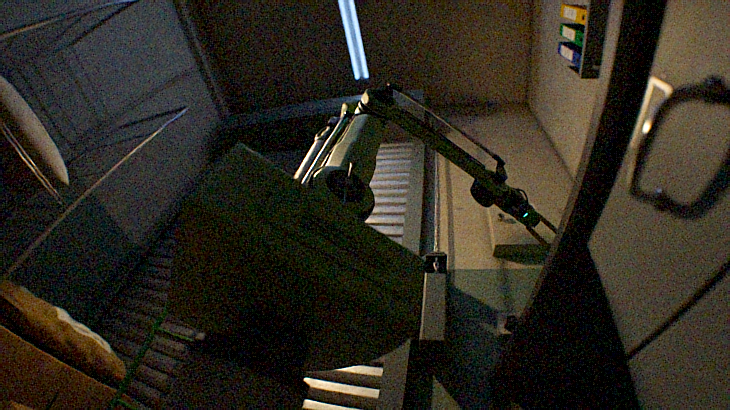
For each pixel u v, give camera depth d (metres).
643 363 0.187
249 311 0.346
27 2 0.935
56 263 1.207
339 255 0.284
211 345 0.287
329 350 0.382
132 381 0.975
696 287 0.141
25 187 0.870
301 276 0.258
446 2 1.858
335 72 2.418
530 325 0.520
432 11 1.926
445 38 2.043
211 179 0.249
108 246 1.543
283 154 2.223
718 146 0.123
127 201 1.695
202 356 0.280
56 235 1.219
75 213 1.335
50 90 1.106
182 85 2.129
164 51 1.906
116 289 1.384
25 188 0.875
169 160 2.053
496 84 2.190
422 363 0.933
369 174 0.655
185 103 2.180
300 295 0.284
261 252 0.246
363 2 1.978
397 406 0.781
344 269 0.280
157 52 1.844
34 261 1.089
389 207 1.516
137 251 1.731
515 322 0.908
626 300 0.229
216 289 0.325
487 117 2.156
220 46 2.401
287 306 0.309
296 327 0.341
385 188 1.648
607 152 0.261
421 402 0.831
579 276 0.399
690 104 0.143
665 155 0.177
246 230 0.243
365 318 0.290
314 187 0.520
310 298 0.284
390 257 0.322
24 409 0.431
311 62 2.391
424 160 1.774
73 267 1.304
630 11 0.171
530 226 0.845
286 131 2.218
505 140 1.867
